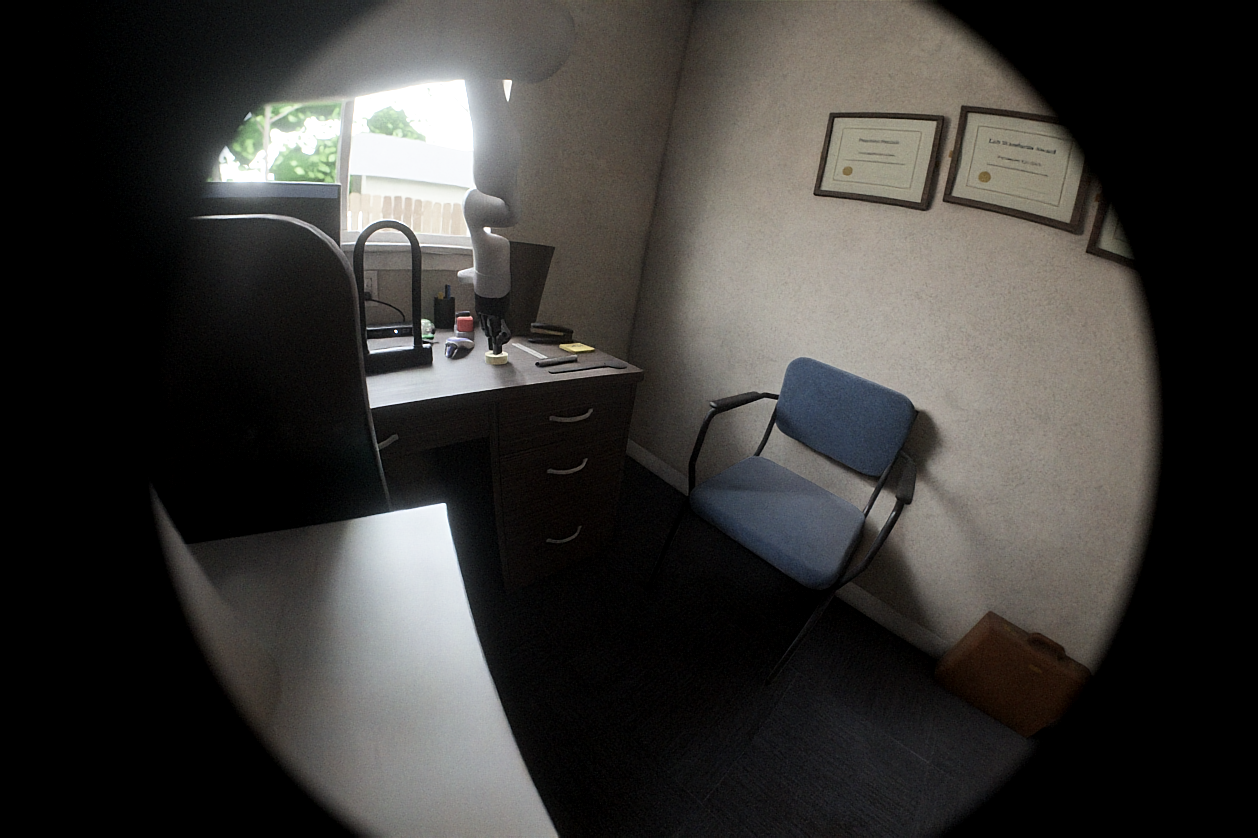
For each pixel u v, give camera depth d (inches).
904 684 32.70
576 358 35.06
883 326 37.16
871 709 29.89
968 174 25.28
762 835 18.54
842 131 33.32
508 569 34.92
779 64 35.67
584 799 20.32
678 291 58.88
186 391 6.62
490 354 30.69
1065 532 24.41
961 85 22.33
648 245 61.52
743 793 22.04
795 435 45.66
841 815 19.63
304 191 20.78
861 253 36.89
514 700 27.25
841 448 41.00
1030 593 27.29
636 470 71.47
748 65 38.72
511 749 5.55
